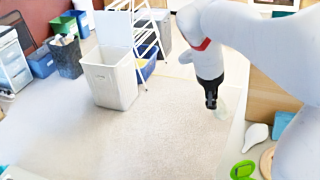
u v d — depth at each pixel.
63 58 3.168
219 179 0.919
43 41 3.946
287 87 0.245
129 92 2.723
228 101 2.656
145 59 3.353
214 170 2.004
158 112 2.651
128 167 2.130
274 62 0.250
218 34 0.391
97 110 2.785
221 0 0.442
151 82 3.093
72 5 4.518
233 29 0.334
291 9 3.708
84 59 2.626
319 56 0.191
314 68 0.198
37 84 3.357
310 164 0.304
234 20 0.335
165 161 2.140
